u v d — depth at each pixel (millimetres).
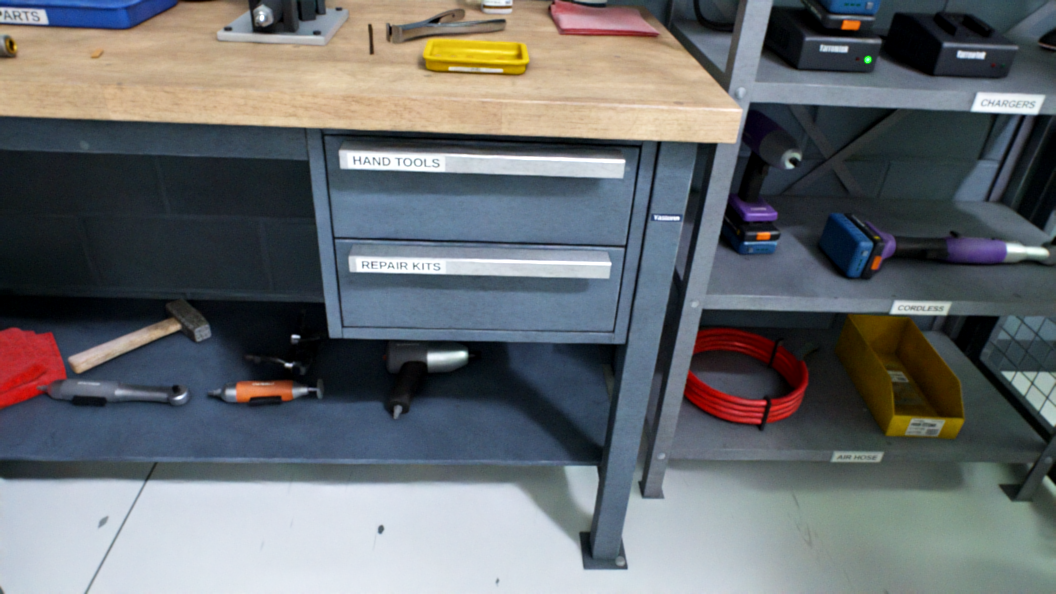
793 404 1507
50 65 859
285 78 865
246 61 919
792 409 1516
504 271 972
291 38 999
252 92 823
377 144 895
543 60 1002
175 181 1567
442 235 977
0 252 1644
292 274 1705
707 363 1684
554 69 964
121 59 897
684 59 1050
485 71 921
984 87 1082
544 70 958
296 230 1642
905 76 1114
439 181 934
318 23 1070
